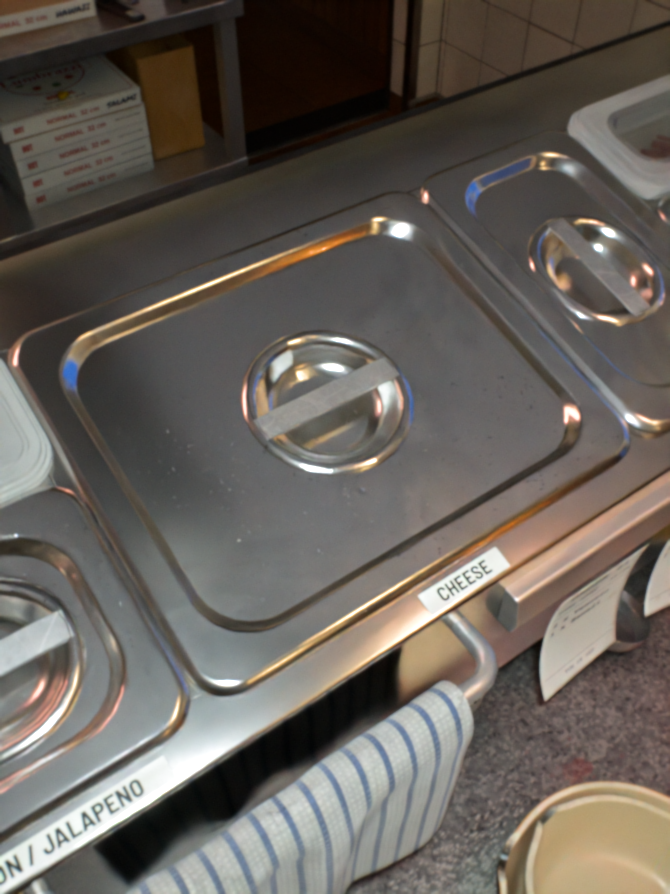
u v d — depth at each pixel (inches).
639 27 98.15
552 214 26.19
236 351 21.93
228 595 18.58
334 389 21.55
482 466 21.17
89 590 17.91
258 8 162.65
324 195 25.29
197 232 23.88
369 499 20.26
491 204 26.05
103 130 79.54
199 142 87.65
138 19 70.79
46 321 21.63
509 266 24.37
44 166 78.26
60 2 73.54
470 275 23.98
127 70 82.14
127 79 79.71
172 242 23.56
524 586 20.28
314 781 17.17
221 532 19.31
